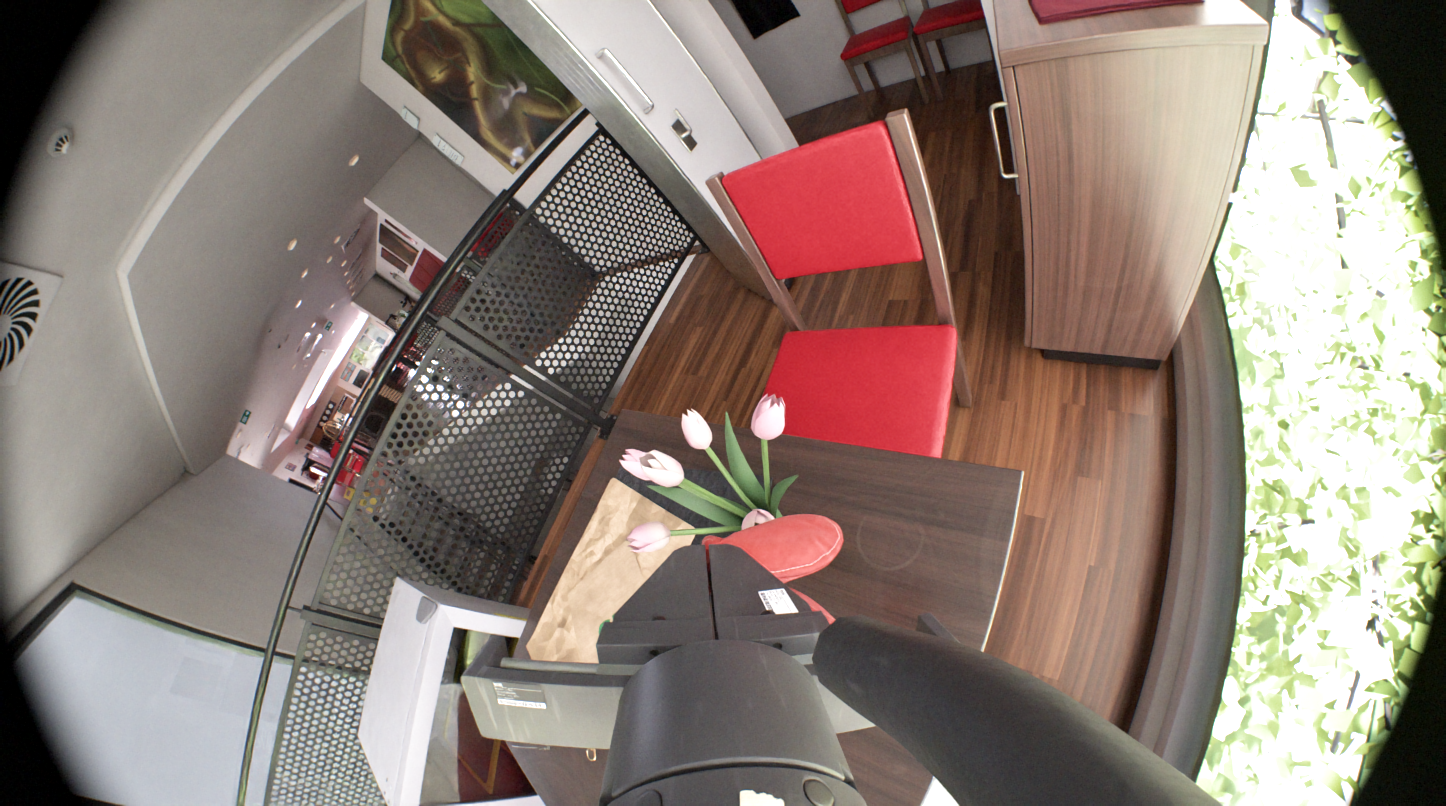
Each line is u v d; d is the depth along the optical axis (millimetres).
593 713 93
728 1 2087
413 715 559
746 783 50
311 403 12935
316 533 3772
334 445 14927
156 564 1487
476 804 577
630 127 1169
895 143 513
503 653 107
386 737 591
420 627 684
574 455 2004
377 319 9987
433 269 7124
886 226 641
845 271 1647
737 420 1614
